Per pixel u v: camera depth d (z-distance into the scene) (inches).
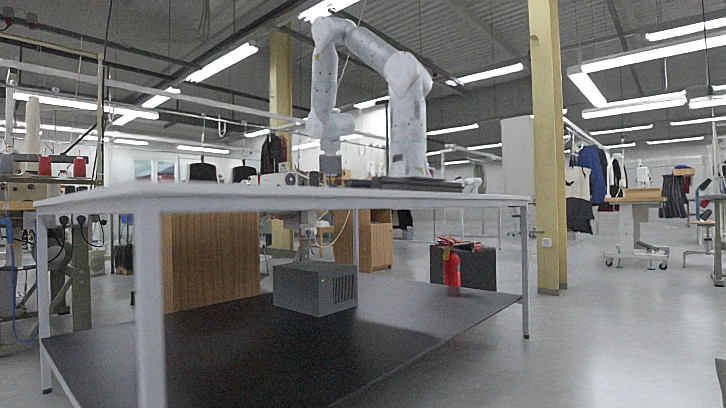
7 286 71.85
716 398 49.56
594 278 137.52
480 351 71.14
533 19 117.18
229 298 88.67
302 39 191.92
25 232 266.45
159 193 23.22
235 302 77.32
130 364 45.61
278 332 57.91
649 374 58.28
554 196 113.54
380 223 169.98
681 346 69.02
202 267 83.89
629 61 132.57
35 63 342.50
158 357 23.17
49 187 73.25
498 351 70.83
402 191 43.02
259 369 44.29
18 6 331.96
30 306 108.19
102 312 102.16
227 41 232.40
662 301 101.79
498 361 66.19
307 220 122.32
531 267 166.46
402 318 64.27
